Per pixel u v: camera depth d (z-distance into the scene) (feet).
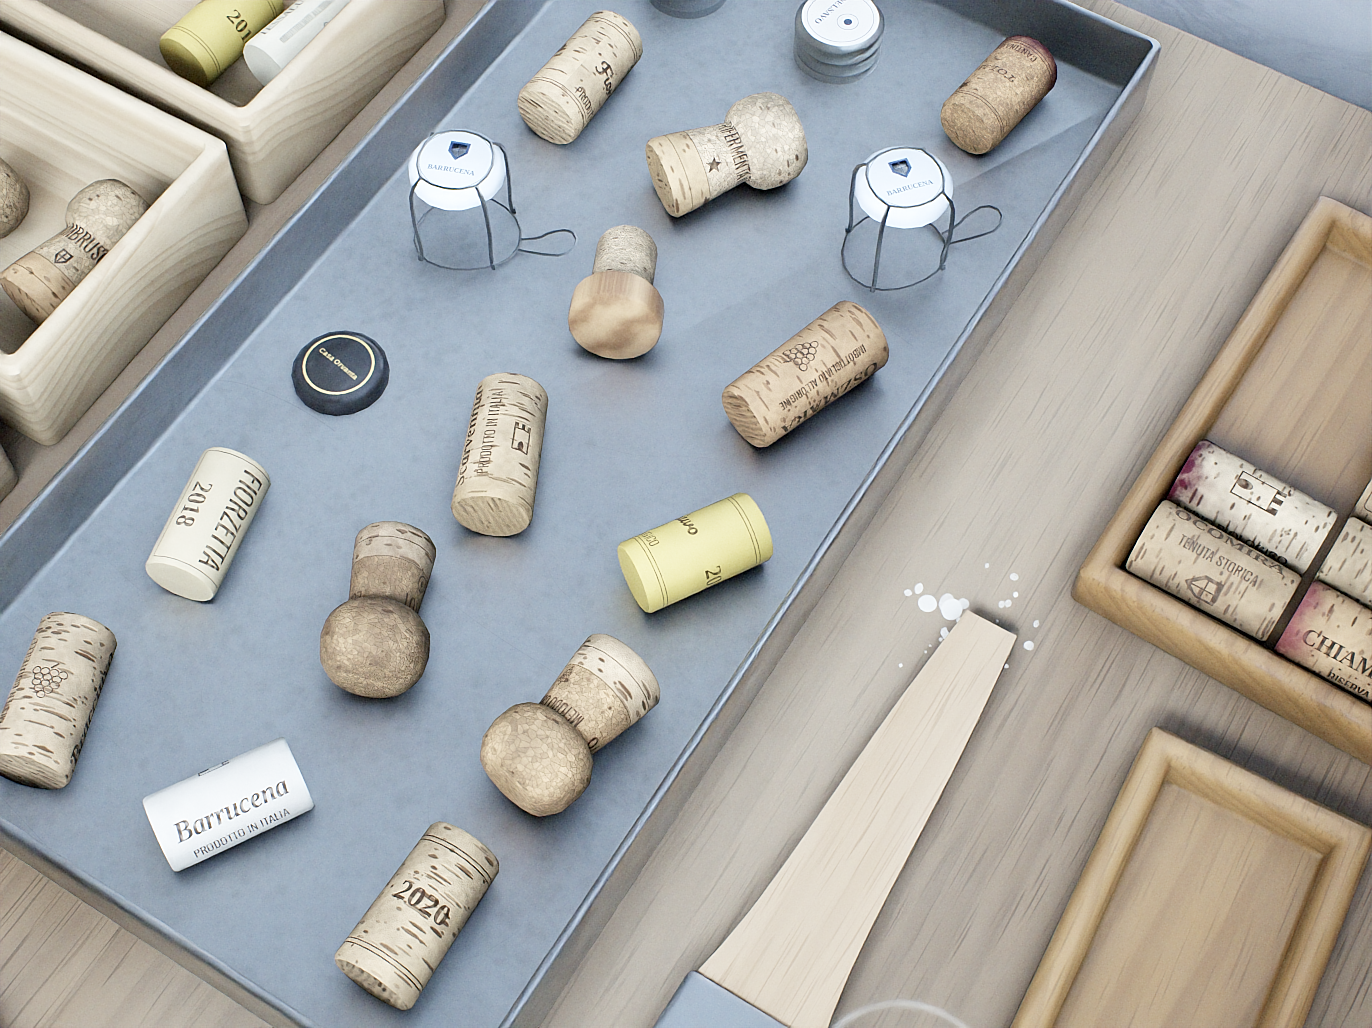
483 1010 1.660
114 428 1.863
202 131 1.989
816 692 1.828
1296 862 1.730
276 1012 1.580
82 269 1.961
